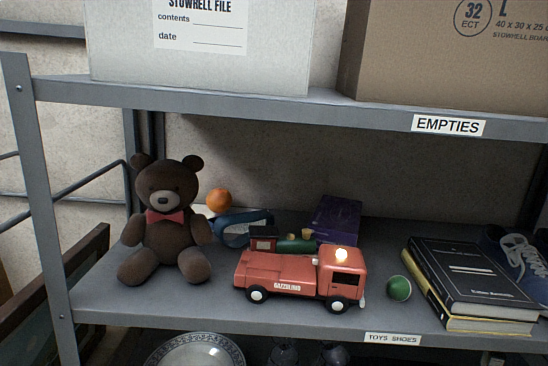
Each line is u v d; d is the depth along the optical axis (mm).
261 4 441
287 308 602
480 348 583
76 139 961
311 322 574
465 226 1022
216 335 945
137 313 559
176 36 451
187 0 436
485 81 505
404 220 1027
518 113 518
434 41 490
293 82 477
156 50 457
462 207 1032
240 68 468
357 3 598
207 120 941
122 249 741
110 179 1004
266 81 476
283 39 457
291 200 1026
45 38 868
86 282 624
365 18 507
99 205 1034
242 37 454
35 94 434
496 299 576
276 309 597
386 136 955
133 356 902
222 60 464
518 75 500
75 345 579
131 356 902
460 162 982
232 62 465
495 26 479
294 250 715
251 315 578
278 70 471
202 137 958
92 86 430
